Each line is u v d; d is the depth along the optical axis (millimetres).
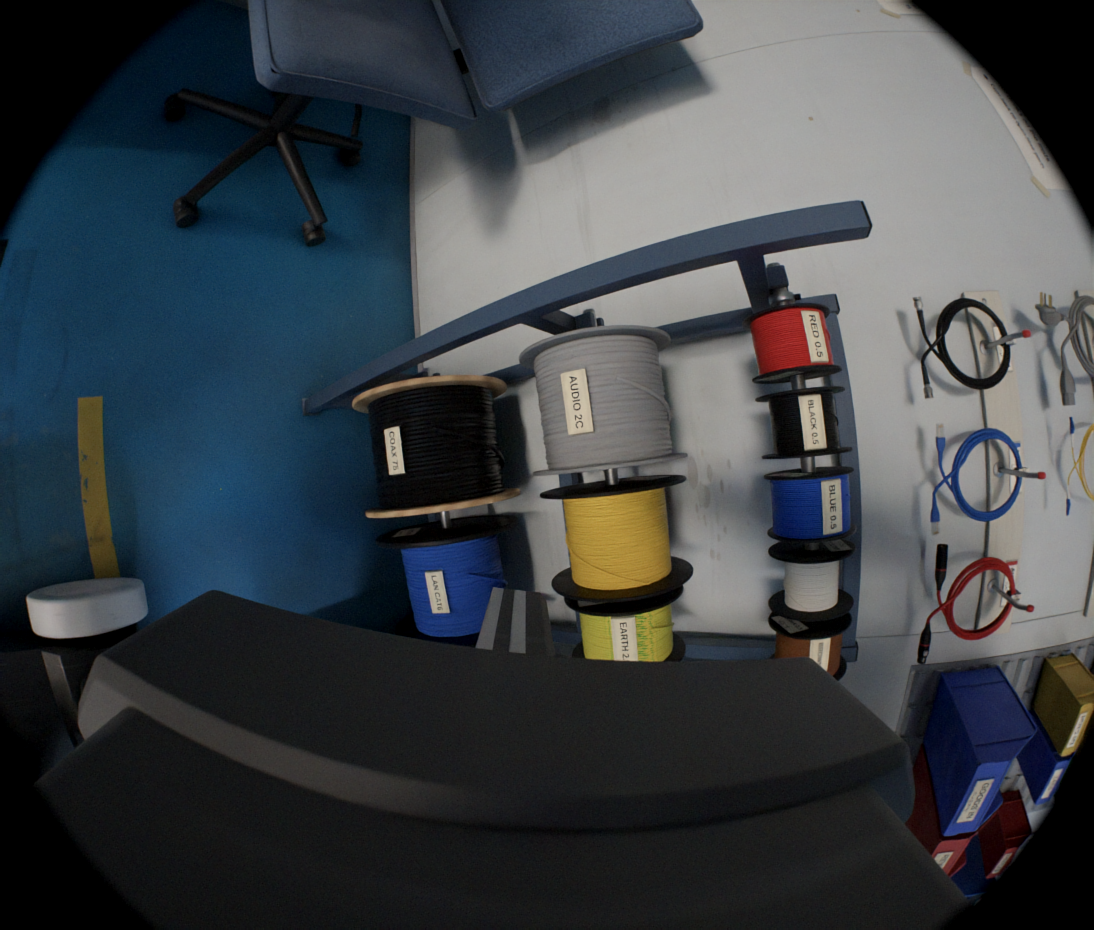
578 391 454
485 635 74
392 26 356
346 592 786
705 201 573
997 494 360
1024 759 251
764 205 519
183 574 503
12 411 238
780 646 415
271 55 226
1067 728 170
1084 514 253
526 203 769
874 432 486
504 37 442
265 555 644
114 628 290
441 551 645
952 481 374
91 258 326
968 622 400
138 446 449
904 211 387
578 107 663
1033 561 324
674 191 598
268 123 490
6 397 225
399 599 901
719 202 560
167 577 477
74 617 239
